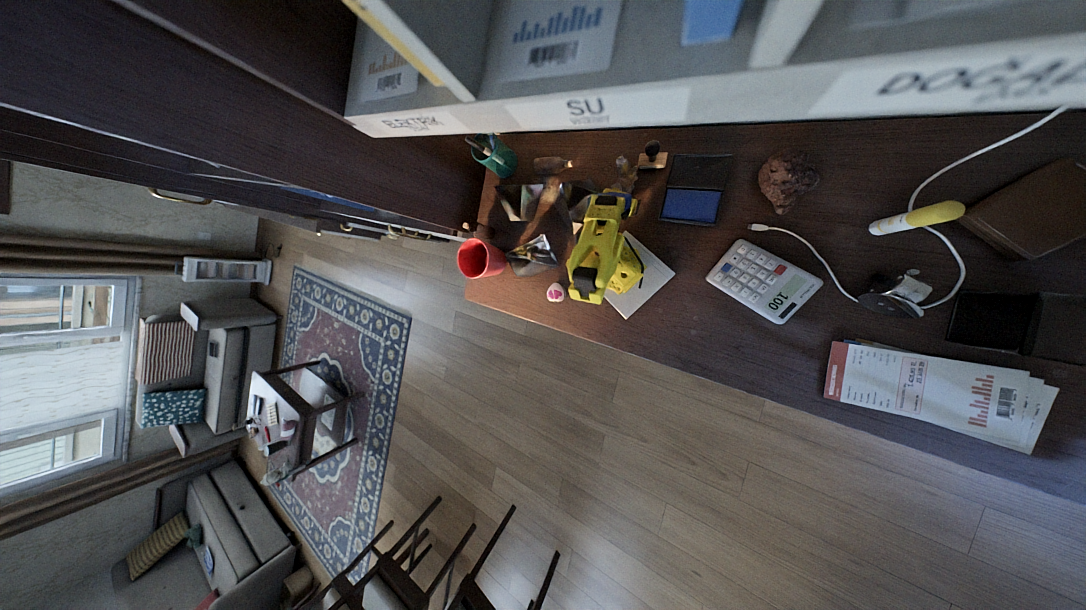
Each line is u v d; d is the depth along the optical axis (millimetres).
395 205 530
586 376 1334
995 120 327
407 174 539
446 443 1757
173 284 2656
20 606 2291
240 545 2451
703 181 465
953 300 339
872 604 876
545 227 607
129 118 260
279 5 231
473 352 1669
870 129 376
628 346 519
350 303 2300
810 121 427
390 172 506
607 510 1273
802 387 402
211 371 2627
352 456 2237
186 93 285
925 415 343
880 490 874
